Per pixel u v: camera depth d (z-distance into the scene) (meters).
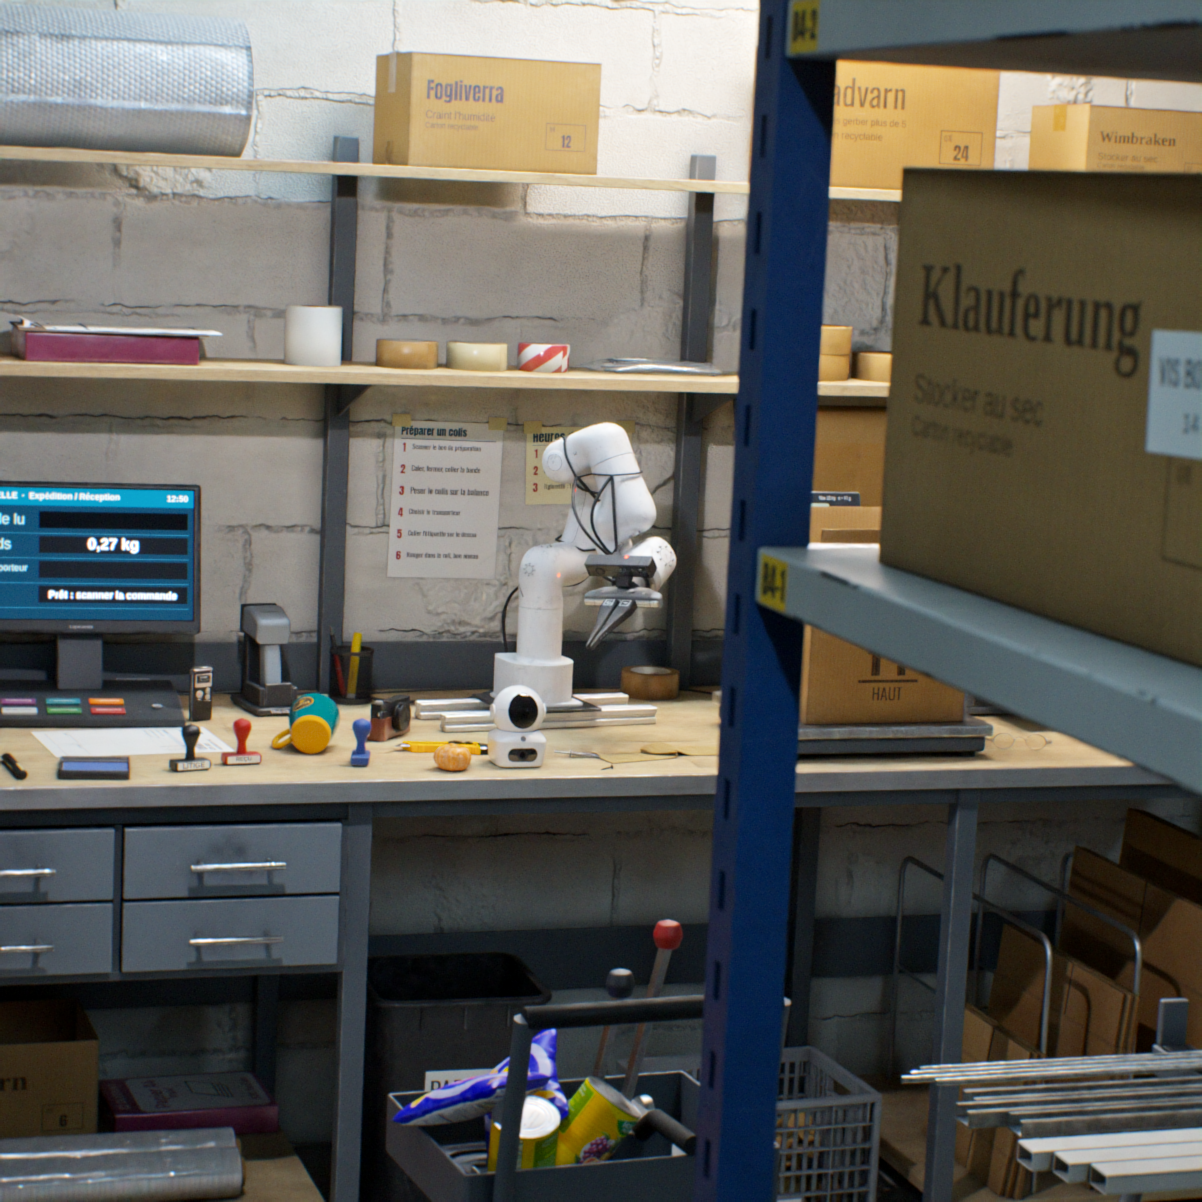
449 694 5.298
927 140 5.184
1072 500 1.226
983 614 1.257
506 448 5.339
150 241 5.076
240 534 5.208
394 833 5.388
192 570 5.023
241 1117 5.028
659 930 3.242
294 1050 5.394
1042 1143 3.354
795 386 1.455
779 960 1.502
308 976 5.351
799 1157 5.241
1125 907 5.464
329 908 4.556
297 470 5.223
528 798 4.659
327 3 5.108
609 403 5.388
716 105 5.362
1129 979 5.426
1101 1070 3.704
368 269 5.206
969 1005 5.328
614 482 4.896
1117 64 1.330
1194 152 5.372
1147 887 5.390
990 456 1.299
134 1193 4.637
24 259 5.013
